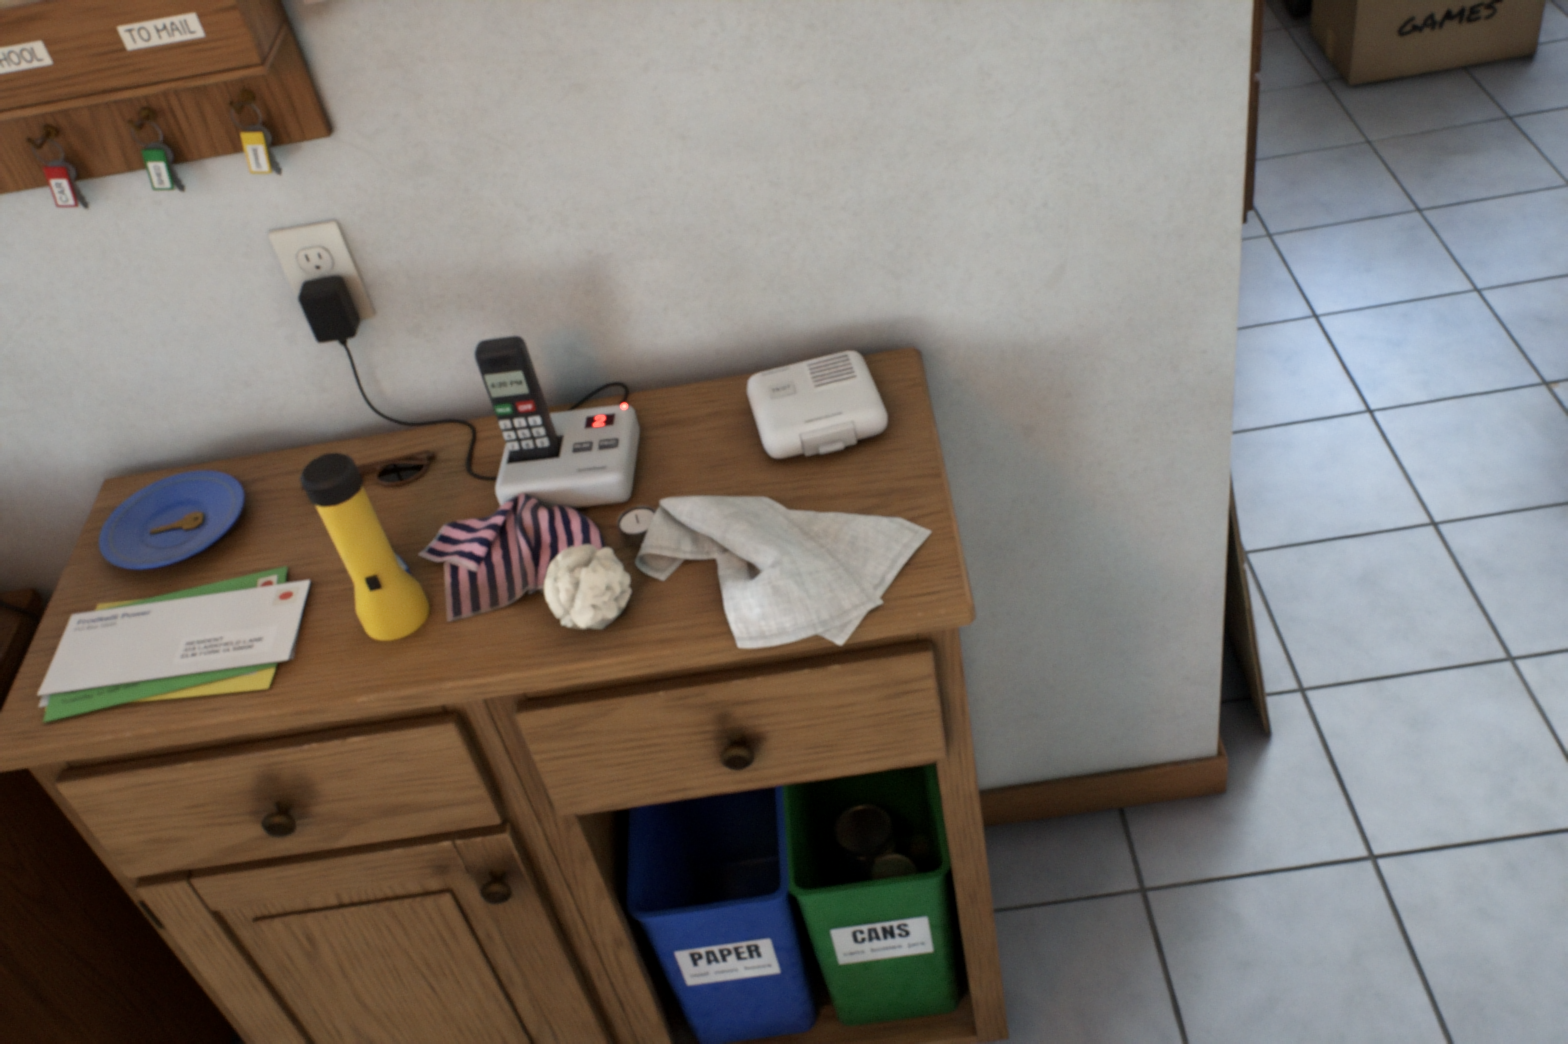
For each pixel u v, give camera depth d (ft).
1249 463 8.709
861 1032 6.094
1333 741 7.183
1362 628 7.669
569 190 4.819
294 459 5.301
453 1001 5.506
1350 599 7.825
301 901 5.085
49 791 4.682
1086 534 5.955
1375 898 6.540
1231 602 7.166
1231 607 7.225
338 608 4.677
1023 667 6.451
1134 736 6.802
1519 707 7.162
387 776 4.631
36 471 5.437
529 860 5.063
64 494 5.515
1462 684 7.313
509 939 5.249
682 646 4.329
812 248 5.015
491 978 5.420
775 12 4.471
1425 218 10.252
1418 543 8.041
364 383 5.267
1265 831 6.874
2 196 4.714
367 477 5.156
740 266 5.044
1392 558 7.990
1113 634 6.348
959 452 5.637
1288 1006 6.238
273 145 4.614
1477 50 11.529
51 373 5.162
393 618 4.483
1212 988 6.349
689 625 4.381
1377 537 8.119
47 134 4.511
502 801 4.847
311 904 5.100
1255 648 6.855
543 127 4.670
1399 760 7.045
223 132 4.575
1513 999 6.112
